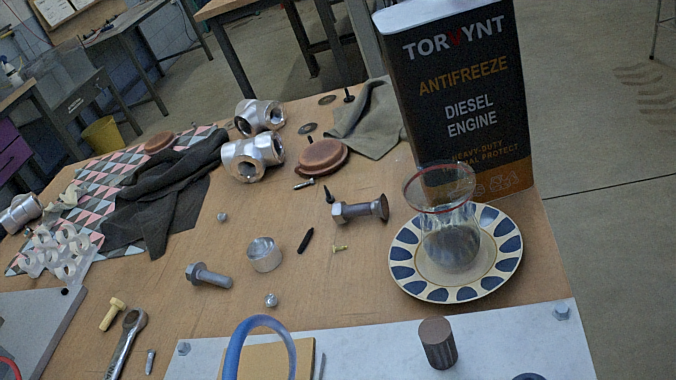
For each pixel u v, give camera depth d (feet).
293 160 2.024
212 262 1.642
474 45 1.117
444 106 1.212
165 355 1.348
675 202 4.451
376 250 1.422
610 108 6.113
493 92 1.197
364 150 1.867
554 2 9.761
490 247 1.244
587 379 0.841
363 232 1.507
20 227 2.453
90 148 11.862
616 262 4.201
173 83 14.306
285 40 13.772
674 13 7.225
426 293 1.160
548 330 0.964
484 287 1.113
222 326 1.374
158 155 2.189
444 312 1.160
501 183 1.379
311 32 13.546
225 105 11.049
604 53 7.337
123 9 13.857
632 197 4.748
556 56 7.771
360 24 5.751
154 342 1.407
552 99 6.767
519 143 1.299
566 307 0.970
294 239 1.595
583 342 0.908
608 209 4.753
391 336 1.100
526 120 1.264
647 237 4.271
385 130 1.906
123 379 1.317
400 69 1.146
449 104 1.209
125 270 1.783
